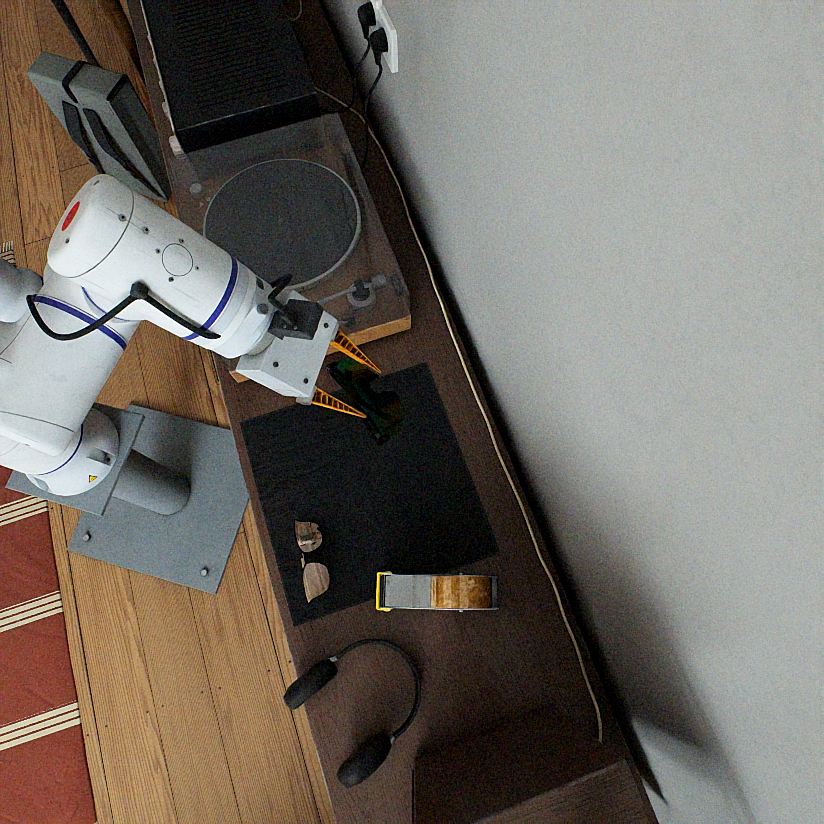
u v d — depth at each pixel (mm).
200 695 1532
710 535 496
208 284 530
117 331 590
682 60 349
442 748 845
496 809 554
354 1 1128
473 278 955
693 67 343
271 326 586
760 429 391
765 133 309
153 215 494
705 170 362
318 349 660
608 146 458
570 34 456
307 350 649
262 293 580
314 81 1280
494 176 717
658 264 445
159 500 1534
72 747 1485
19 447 964
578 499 801
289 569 940
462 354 1062
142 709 1521
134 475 1360
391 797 835
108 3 1613
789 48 277
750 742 538
